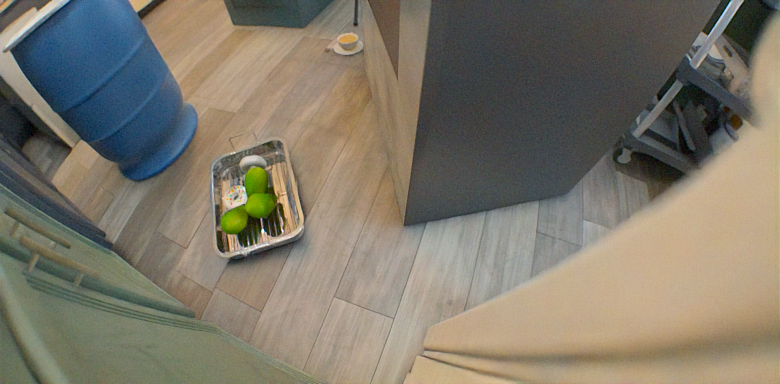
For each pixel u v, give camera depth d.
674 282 0.059
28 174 0.587
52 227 0.439
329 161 1.011
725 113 0.683
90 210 0.940
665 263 0.066
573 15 0.314
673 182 0.939
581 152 0.668
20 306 0.123
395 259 0.837
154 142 0.919
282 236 0.804
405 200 0.753
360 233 0.880
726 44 0.493
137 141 0.852
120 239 0.874
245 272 0.823
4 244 0.183
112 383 0.154
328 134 1.072
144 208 0.938
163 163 1.005
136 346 0.254
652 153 0.818
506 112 0.489
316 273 0.821
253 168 0.889
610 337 0.081
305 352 0.713
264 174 0.895
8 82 0.639
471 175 0.673
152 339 0.309
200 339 0.451
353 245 0.861
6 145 0.630
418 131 0.500
